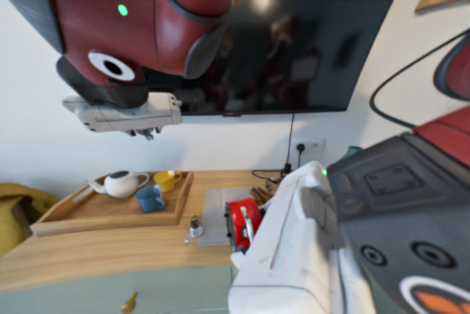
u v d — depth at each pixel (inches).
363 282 3.56
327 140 30.16
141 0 6.38
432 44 24.51
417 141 3.77
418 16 23.18
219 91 23.33
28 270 16.66
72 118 27.88
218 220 20.31
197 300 19.49
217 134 29.32
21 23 23.01
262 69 22.19
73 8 6.38
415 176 3.40
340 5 19.82
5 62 24.80
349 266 3.81
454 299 2.76
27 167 31.78
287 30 20.48
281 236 5.61
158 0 6.45
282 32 20.54
